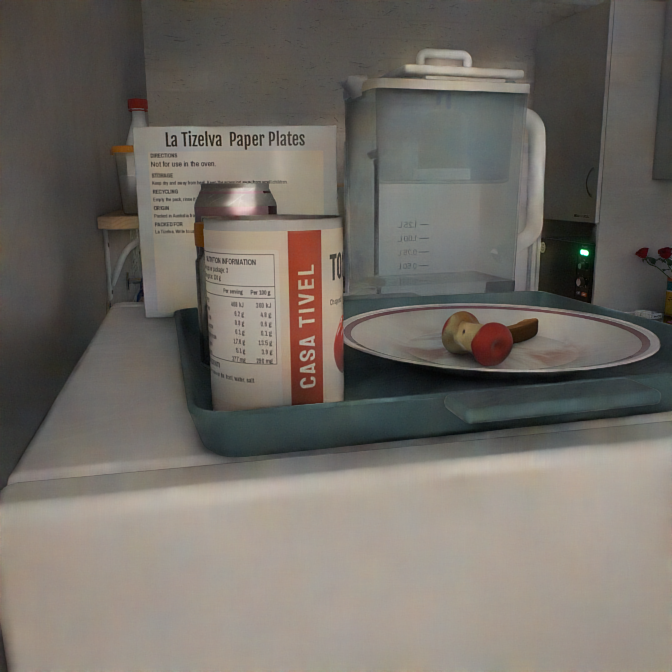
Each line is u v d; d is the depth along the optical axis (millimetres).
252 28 3001
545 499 336
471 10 3196
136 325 657
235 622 312
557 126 3151
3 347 466
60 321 680
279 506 305
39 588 288
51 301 640
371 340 495
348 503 312
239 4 2967
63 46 789
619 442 347
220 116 3052
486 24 3228
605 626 363
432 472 320
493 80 686
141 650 305
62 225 721
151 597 300
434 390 418
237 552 305
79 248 829
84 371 491
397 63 3173
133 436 360
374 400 329
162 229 676
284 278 331
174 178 665
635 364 475
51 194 669
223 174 666
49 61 695
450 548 330
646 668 376
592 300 2993
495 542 335
